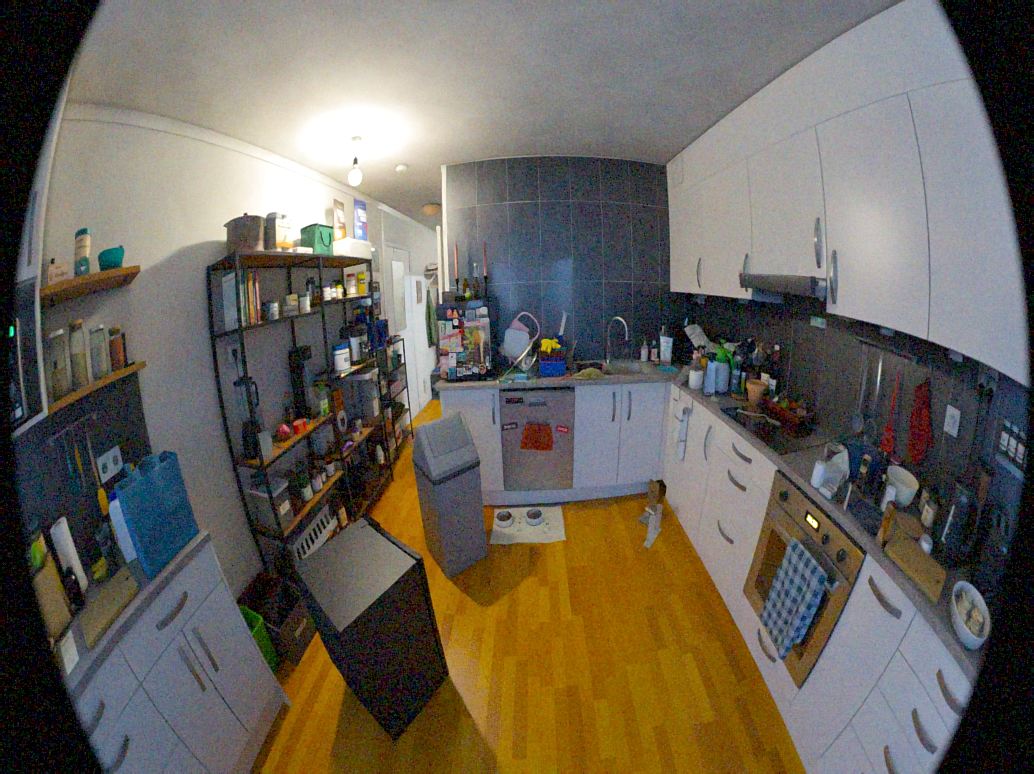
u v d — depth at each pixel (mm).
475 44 1101
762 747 606
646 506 2291
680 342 2639
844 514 590
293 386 1816
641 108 1617
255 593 1236
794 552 780
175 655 339
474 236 2689
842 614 496
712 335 2454
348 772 705
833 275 786
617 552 2005
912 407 470
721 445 1546
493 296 2793
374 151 1998
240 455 1308
